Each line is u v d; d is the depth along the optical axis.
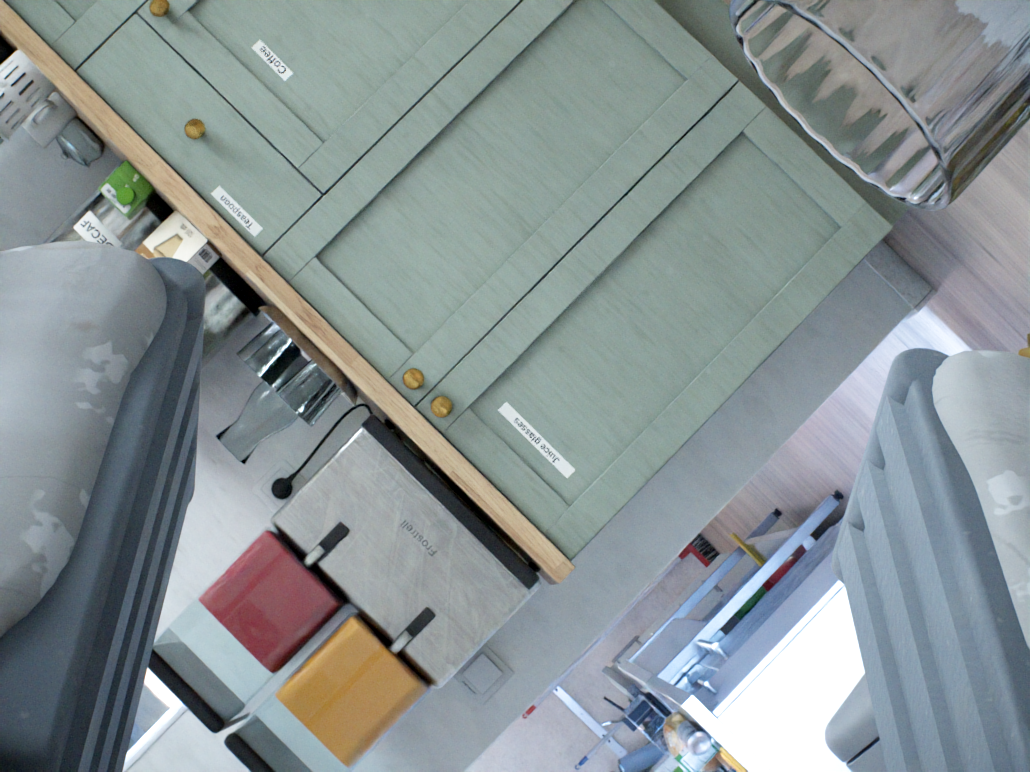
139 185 3.236
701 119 3.452
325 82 3.170
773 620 5.250
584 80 3.174
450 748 3.522
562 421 3.113
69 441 0.087
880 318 3.614
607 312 3.132
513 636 3.545
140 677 0.093
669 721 5.388
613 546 3.565
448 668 3.182
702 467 3.581
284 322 3.125
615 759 10.242
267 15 3.182
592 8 3.187
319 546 3.164
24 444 0.086
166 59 3.165
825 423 5.406
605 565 3.561
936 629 0.091
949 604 0.090
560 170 3.157
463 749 3.522
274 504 3.560
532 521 3.087
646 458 3.099
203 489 3.570
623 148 3.154
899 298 3.619
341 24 3.181
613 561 3.562
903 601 0.097
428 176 3.154
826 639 4.811
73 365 0.091
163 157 3.147
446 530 3.206
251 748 3.117
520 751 10.243
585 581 3.557
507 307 3.124
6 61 3.199
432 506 3.210
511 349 3.117
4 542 0.080
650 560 3.562
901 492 0.099
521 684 3.536
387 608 3.192
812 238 3.148
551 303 3.125
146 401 0.091
